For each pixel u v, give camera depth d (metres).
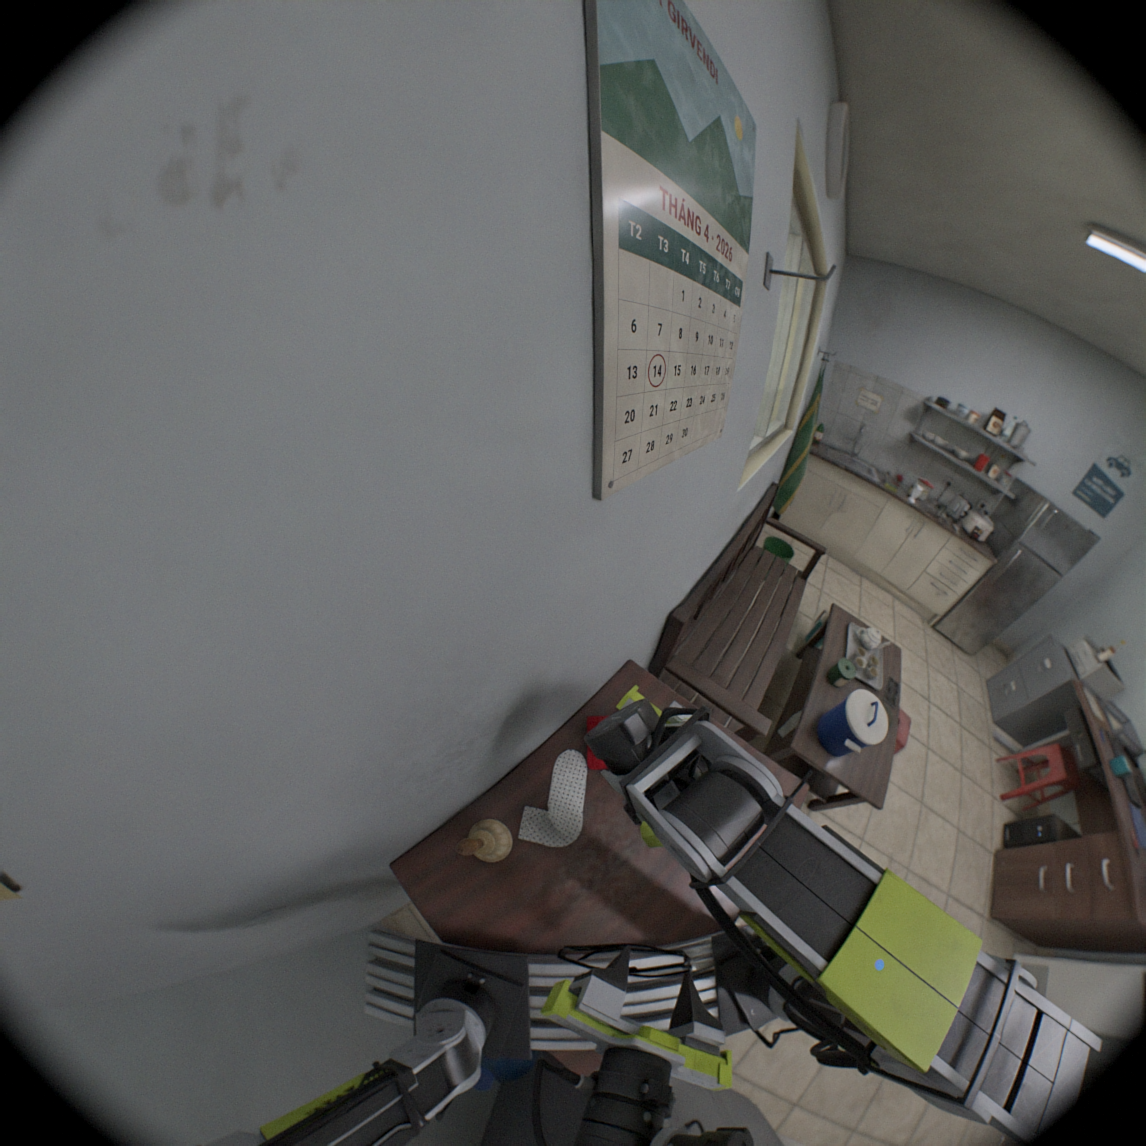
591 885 0.330
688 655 1.117
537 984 0.185
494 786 0.461
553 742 0.525
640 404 0.215
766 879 0.084
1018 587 0.694
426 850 0.360
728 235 0.154
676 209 0.109
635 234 0.111
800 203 0.274
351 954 0.338
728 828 0.111
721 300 0.209
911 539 1.396
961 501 1.052
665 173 0.083
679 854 0.124
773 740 1.044
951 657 1.206
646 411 0.226
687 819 0.122
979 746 0.693
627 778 0.152
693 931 0.250
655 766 0.170
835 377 1.579
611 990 0.100
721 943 0.207
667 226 0.117
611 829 0.401
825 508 1.920
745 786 0.139
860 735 0.584
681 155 0.075
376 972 0.160
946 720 0.914
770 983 0.051
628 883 0.328
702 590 0.785
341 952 0.320
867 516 1.644
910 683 1.177
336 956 0.296
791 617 1.205
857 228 0.543
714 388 0.296
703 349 0.236
